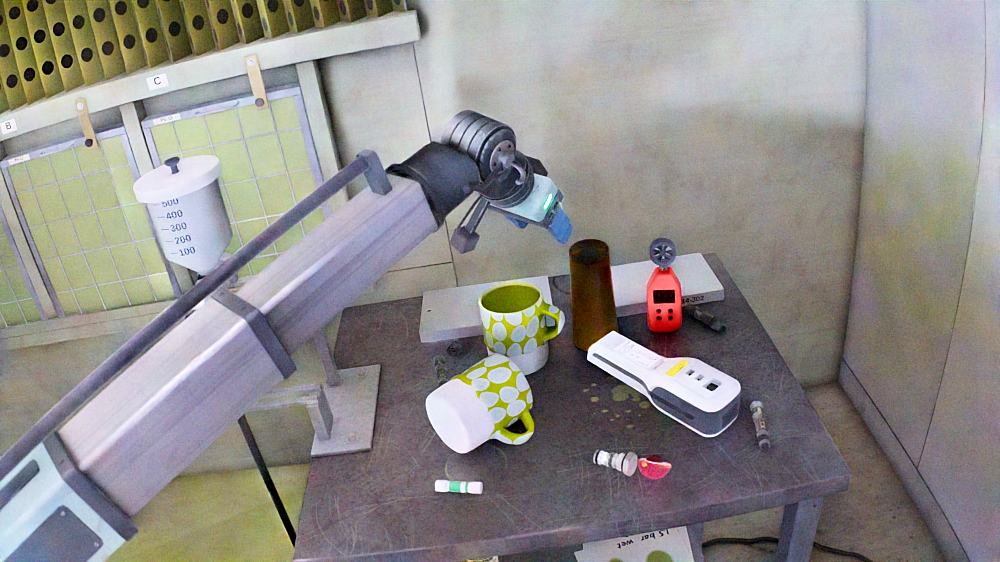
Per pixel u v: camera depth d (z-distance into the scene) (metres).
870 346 1.912
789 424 0.846
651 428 0.883
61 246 1.752
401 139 1.718
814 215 1.869
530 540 0.774
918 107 1.461
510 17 1.588
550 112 1.704
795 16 1.601
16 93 1.575
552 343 1.067
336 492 0.863
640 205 1.834
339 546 0.788
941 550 1.531
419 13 1.573
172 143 1.641
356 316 1.209
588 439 0.884
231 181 1.700
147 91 1.557
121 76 1.563
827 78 1.680
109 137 1.617
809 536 0.839
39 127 1.571
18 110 1.550
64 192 1.679
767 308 2.008
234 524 2.011
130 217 1.727
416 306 1.209
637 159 1.772
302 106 1.618
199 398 0.614
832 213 1.868
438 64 1.634
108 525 0.567
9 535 0.499
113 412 0.588
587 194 1.812
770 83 1.685
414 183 0.733
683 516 0.770
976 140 1.251
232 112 1.616
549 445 0.885
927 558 1.529
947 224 1.428
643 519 0.768
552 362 1.028
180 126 1.623
